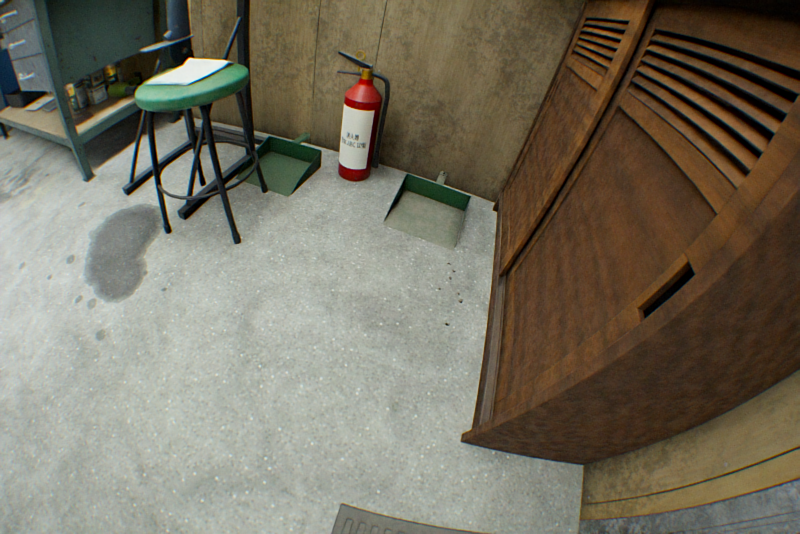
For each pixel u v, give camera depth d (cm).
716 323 17.8
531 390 43.8
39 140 96.2
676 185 25.2
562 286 47.4
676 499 28.1
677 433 35.0
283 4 82.1
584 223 46.0
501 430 46.1
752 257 13.0
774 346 16.6
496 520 46.9
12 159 81.0
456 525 45.6
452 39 81.4
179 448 43.9
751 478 17.3
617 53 38.9
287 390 58.3
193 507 37.3
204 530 35.0
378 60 92.1
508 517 47.4
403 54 88.8
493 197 118.7
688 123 25.0
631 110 36.2
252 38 93.3
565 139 59.5
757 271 13.3
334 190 105.2
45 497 23.0
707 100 20.4
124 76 113.8
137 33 77.7
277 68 101.2
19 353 38.3
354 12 81.3
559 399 33.1
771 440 17.2
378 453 53.6
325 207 98.3
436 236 99.0
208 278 71.4
